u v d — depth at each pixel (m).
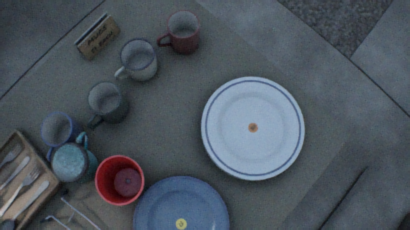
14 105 0.773
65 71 0.799
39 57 1.637
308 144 0.754
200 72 0.800
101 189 0.640
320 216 1.432
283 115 0.737
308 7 1.736
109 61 0.807
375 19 1.729
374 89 1.606
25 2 1.738
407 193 1.457
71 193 0.717
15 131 0.724
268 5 1.731
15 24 1.697
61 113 0.671
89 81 0.792
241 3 1.732
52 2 1.734
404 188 1.464
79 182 0.655
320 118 0.772
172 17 0.746
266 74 0.801
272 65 0.808
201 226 0.685
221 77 0.797
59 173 0.608
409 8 1.762
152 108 0.774
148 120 0.766
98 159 0.740
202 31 0.832
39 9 1.722
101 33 0.780
